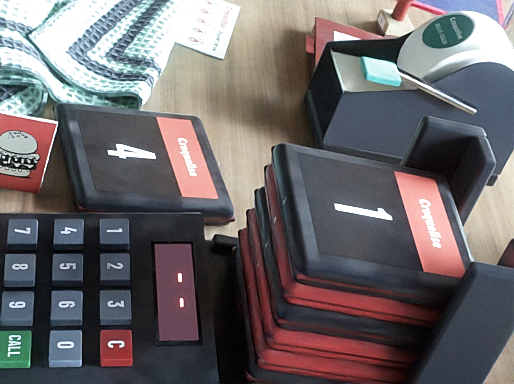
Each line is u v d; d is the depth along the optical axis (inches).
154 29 36.92
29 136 29.75
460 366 25.73
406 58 36.26
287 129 36.47
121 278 26.99
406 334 25.76
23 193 30.72
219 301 28.16
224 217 31.83
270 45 39.77
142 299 26.87
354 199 26.40
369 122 35.42
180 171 32.32
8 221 28.17
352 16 42.96
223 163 34.23
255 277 26.87
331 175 26.80
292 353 25.89
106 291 26.66
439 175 28.14
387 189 27.06
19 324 25.93
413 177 27.72
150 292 27.05
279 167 26.69
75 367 25.25
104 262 27.33
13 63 33.03
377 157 36.20
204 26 39.25
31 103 33.34
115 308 26.29
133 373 25.25
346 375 26.27
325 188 26.37
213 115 35.82
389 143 35.98
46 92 33.20
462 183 28.05
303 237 24.92
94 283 27.13
